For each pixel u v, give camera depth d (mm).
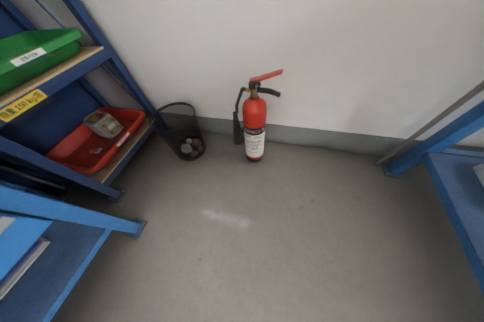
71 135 920
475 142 644
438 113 589
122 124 1024
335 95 637
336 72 566
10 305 494
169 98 914
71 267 539
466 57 445
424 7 391
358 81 571
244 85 710
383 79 545
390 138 737
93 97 1020
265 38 537
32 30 683
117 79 898
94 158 869
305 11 455
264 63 607
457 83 499
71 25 692
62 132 924
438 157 597
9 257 373
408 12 405
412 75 513
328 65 554
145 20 592
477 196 505
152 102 985
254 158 883
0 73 456
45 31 659
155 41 650
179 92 853
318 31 484
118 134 969
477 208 486
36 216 426
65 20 680
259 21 503
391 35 449
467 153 599
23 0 655
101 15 621
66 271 533
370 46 481
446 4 379
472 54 437
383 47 475
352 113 683
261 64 613
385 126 692
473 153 597
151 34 630
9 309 488
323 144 890
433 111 588
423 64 483
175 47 649
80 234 602
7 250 368
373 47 481
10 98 472
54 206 436
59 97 885
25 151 519
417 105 585
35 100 520
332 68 559
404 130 684
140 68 788
